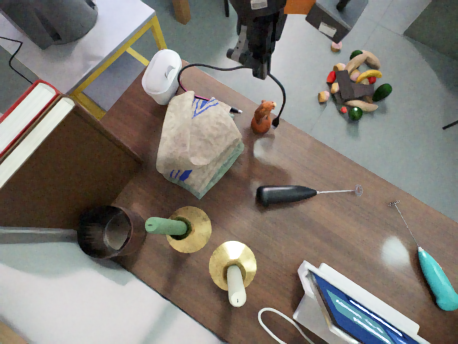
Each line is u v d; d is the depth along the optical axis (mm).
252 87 1491
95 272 394
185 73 575
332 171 526
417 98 1491
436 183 1370
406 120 1456
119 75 1134
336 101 1478
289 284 472
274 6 249
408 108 1475
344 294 436
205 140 479
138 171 519
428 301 469
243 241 489
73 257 394
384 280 477
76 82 785
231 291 242
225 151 504
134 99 557
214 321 455
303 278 418
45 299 267
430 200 1348
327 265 473
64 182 346
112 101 1103
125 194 507
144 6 857
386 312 453
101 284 371
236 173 521
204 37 1568
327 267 469
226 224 496
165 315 407
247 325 455
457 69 1543
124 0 862
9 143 283
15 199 290
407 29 1563
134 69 1142
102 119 545
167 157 453
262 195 470
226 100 560
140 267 475
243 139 539
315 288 378
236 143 514
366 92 1419
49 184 323
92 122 328
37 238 379
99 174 408
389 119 1456
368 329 340
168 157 452
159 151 467
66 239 440
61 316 259
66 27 781
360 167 529
